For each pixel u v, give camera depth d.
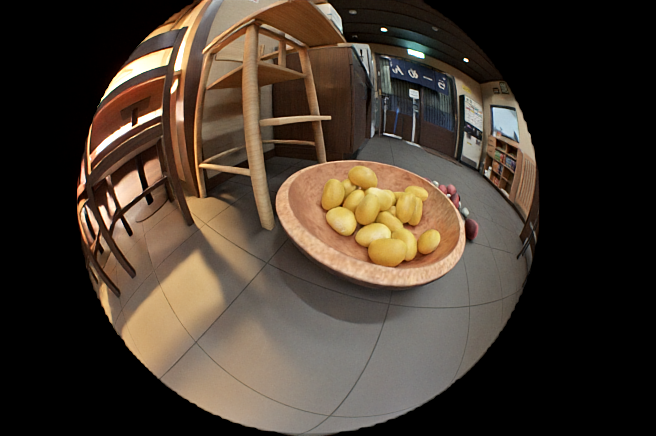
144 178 0.476
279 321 0.226
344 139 0.847
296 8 0.116
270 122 0.336
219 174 0.727
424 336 0.136
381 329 0.191
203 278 0.285
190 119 0.448
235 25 0.143
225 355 0.129
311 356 0.159
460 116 1.438
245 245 0.400
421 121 2.167
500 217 0.361
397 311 0.218
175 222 0.461
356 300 0.264
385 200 0.373
